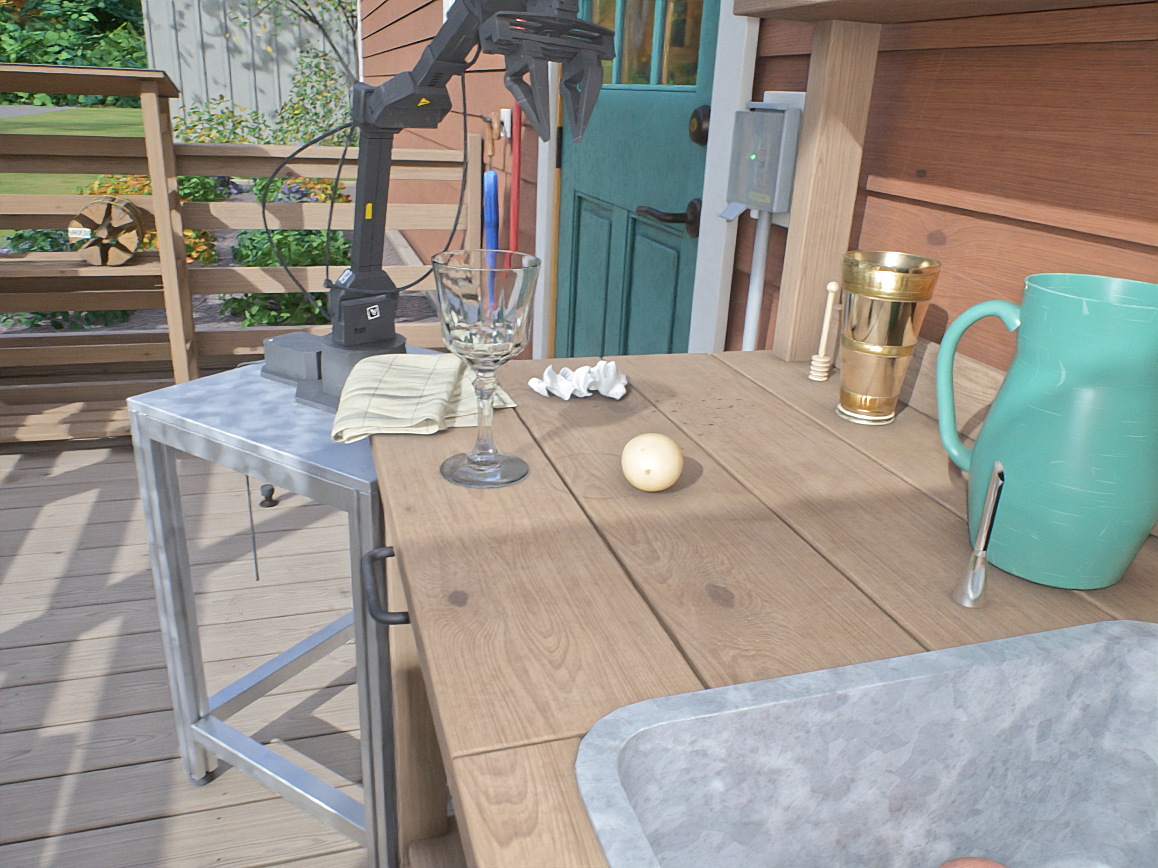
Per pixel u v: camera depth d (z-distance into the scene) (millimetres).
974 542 613
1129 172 706
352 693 1761
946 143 905
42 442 2856
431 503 645
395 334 1326
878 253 864
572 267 2197
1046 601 558
